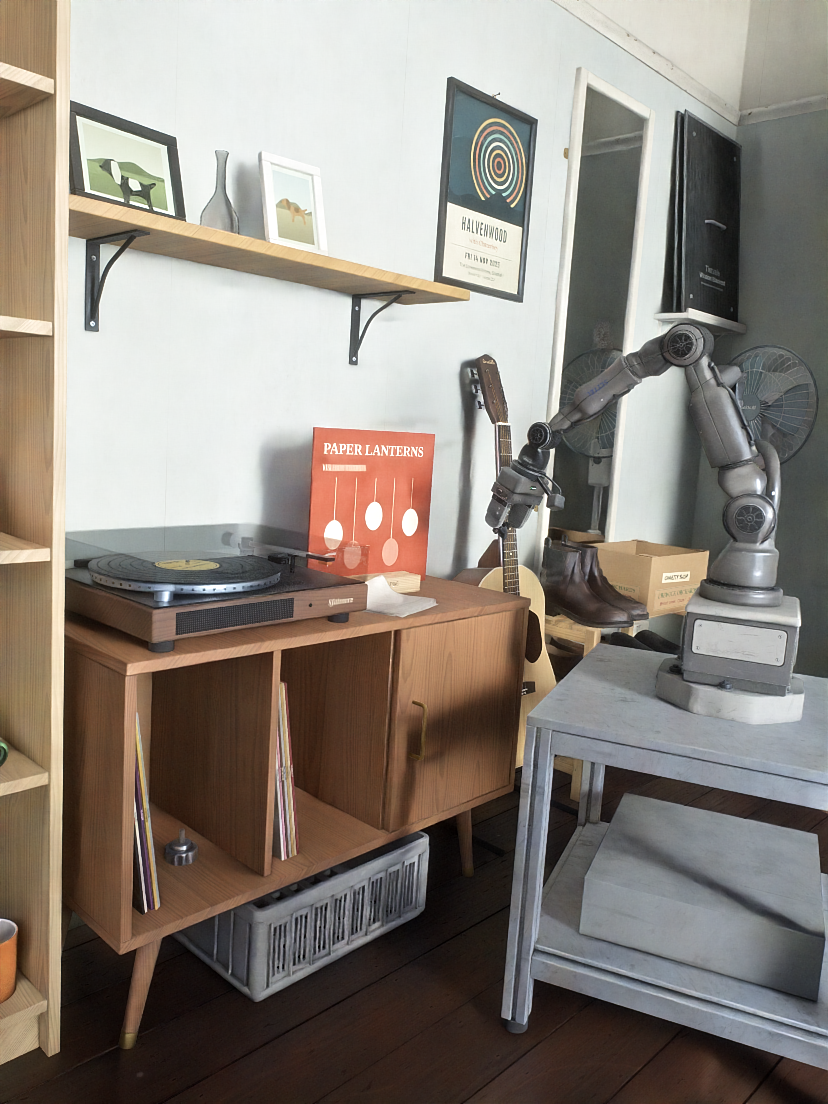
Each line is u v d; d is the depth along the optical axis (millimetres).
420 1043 1370
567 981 1360
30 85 1086
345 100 1806
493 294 2203
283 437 1815
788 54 2889
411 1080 1291
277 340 1769
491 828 2125
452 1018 1433
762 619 1351
